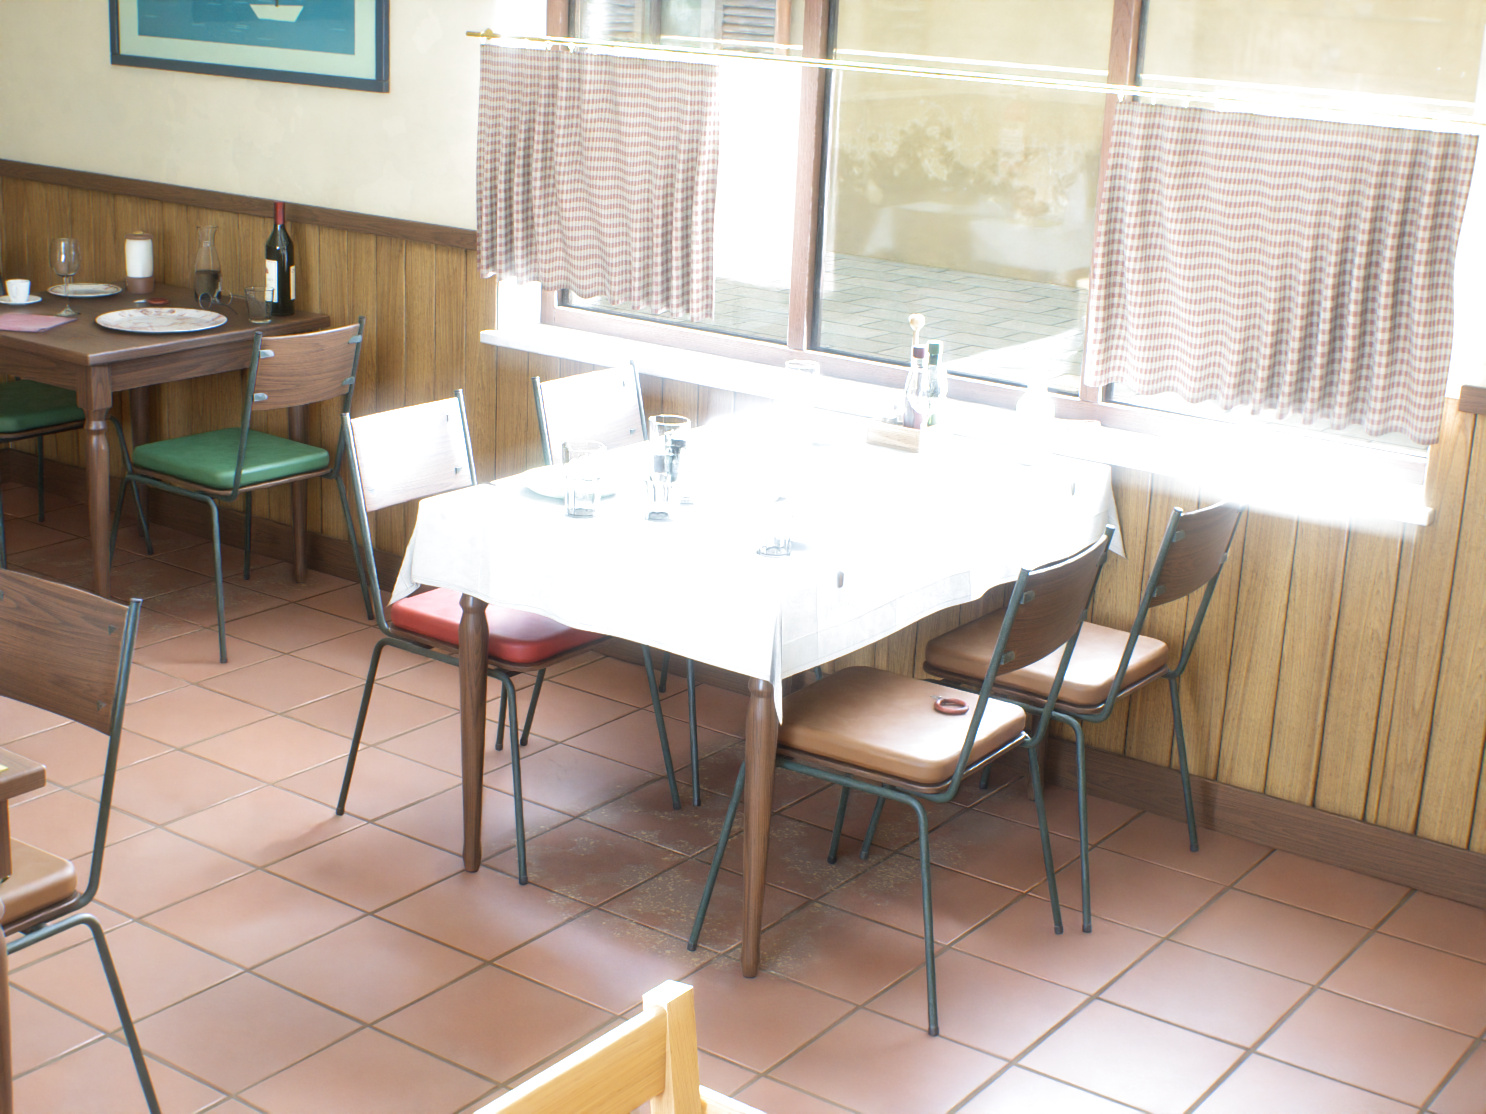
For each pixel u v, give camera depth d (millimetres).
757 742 3634
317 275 5769
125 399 6365
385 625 4304
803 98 4935
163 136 6022
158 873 4076
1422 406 4006
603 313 5454
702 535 3780
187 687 5062
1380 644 4212
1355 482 4267
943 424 4512
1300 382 4157
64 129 6275
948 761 3604
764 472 4242
